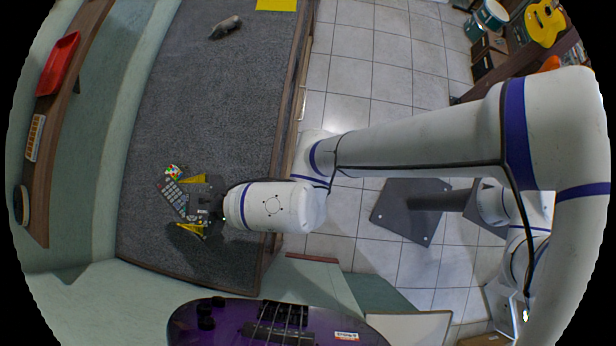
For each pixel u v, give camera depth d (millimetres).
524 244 363
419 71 1650
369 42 1681
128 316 393
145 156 750
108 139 647
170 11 805
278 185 466
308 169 563
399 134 304
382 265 1463
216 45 806
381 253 1474
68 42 325
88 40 333
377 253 1474
